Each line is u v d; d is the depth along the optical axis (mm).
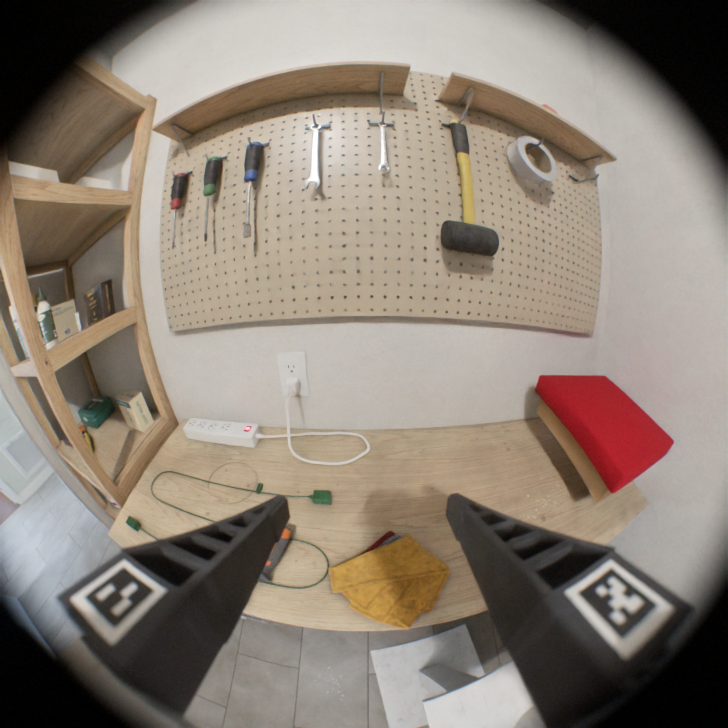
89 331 261
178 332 506
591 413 312
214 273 422
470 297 447
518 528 52
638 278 261
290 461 520
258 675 272
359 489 453
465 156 269
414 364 546
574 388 403
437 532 349
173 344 521
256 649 406
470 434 586
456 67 152
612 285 387
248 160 278
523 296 436
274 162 315
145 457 453
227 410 614
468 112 228
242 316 469
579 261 371
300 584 260
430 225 384
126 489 338
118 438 461
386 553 282
